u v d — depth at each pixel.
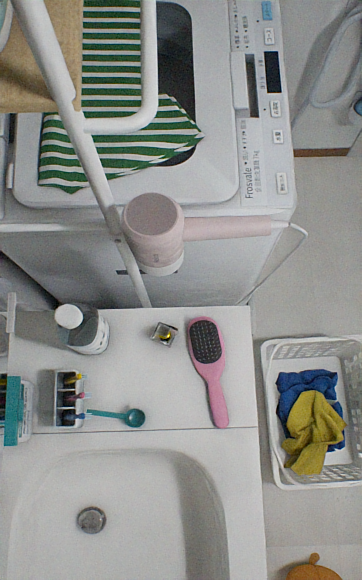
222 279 1.439
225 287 1.528
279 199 0.997
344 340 1.663
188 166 0.988
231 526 1.016
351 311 1.976
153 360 1.097
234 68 1.046
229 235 0.752
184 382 1.086
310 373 1.849
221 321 1.120
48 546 1.141
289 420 1.778
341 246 2.042
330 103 1.712
